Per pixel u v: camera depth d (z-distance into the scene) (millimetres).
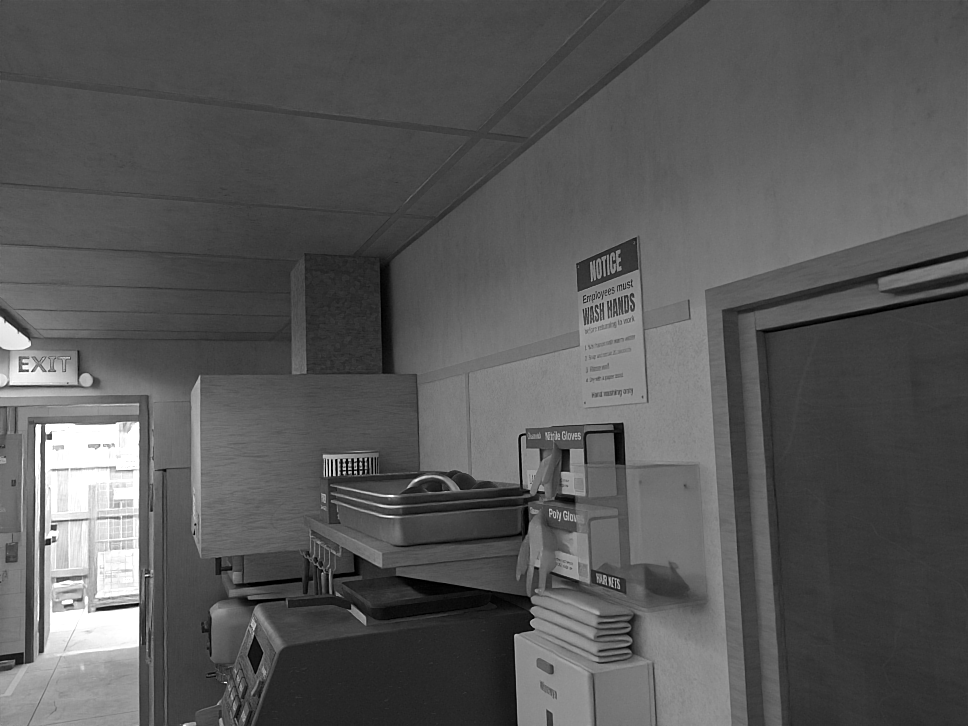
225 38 1186
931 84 800
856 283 916
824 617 977
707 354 1131
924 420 848
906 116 827
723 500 1093
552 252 1580
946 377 824
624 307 1326
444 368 2178
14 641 6697
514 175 1750
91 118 1455
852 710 937
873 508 909
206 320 3874
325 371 2549
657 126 1244
